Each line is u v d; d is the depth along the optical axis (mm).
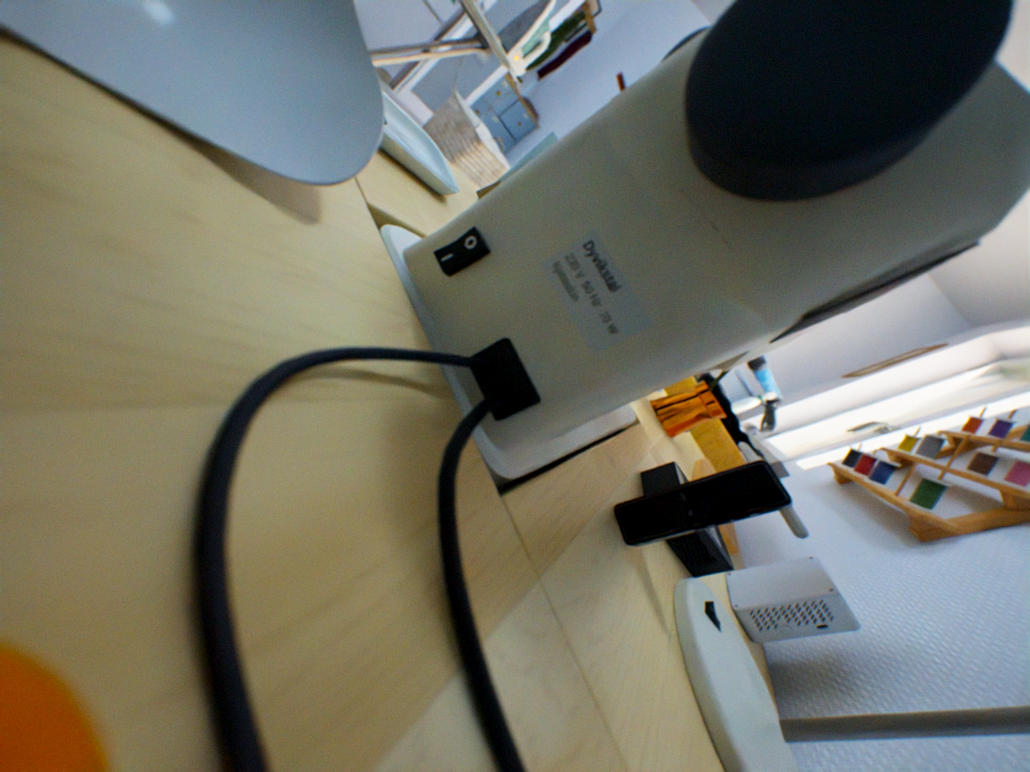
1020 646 318
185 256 99
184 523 71
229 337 97
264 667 70
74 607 56
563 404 159
